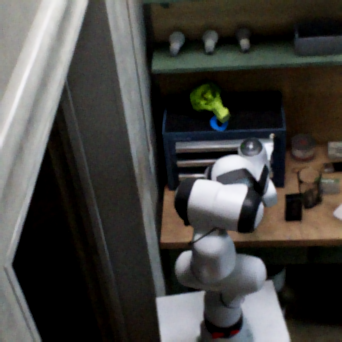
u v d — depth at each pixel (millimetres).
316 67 2541
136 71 2216
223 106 2580
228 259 1648
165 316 2177
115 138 1900
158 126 2807
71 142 1902
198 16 2417
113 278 2331
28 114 935
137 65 2199
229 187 1592
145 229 2164
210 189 1582
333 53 2324
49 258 3629
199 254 1610
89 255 2302
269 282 2241
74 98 1810
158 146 2783
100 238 2181
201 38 2479
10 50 961
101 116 1848
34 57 1000
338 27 2373
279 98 2586
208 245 1596
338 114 2688
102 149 1931
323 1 2352
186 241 2465
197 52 2424
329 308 3047
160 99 2729
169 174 2610
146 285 2361
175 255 2566
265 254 2520
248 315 2151
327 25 2371
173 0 2179
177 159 2531
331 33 2390
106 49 1699
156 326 2532
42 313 3359
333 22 2362
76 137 1888
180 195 1594
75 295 3425
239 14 2403
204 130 2481
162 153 2927
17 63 986
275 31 2444
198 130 2484
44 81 1072
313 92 2621
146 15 2468
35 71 983
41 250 3678
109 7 1645
